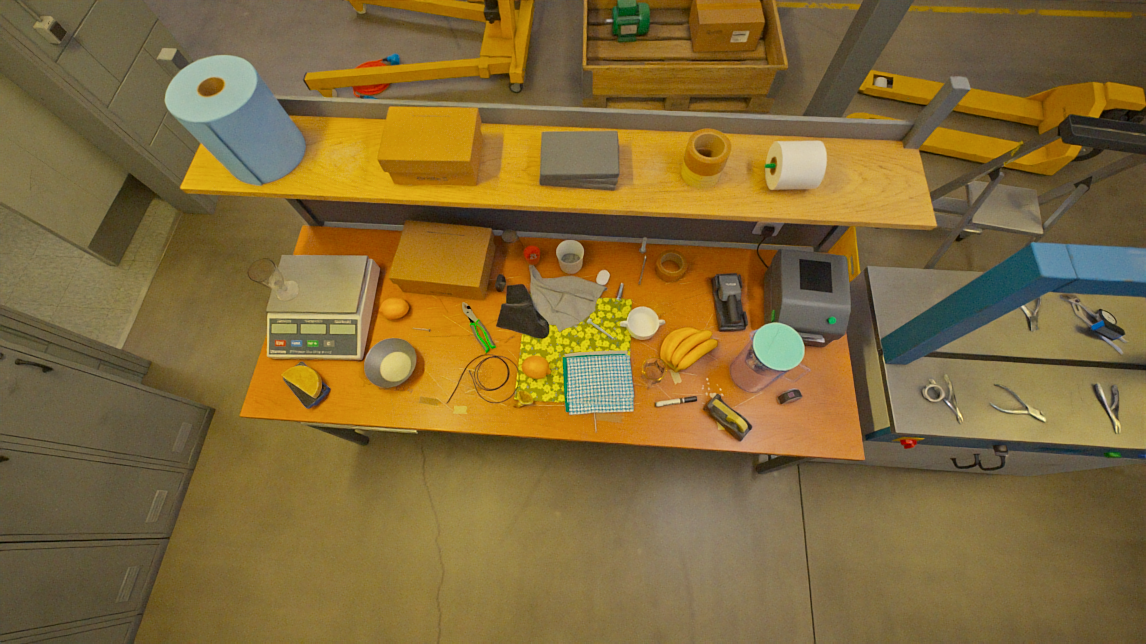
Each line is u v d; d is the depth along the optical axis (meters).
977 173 2.129
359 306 1.694
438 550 2.279
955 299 1.371
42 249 2.944
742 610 2.165
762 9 3.330
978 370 1.678
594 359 1.671
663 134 1.380
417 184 1.329
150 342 2.702
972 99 3.144
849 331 1.939
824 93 2.557
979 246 2.834
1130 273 1.102
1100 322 1.688
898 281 1.811
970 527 2.274
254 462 2.446
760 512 2.315
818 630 2.131
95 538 1.955
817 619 2.147
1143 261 1.113
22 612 1.715
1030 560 2.218
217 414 2.542
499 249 1.871
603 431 1.603
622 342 1.715
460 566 2.252
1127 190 2.960
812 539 2.267
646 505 2.336
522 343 1.720
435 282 1.683
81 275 2.871
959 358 1.699
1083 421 1.607
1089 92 2.767
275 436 2.493
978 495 2.326
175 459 2.310
